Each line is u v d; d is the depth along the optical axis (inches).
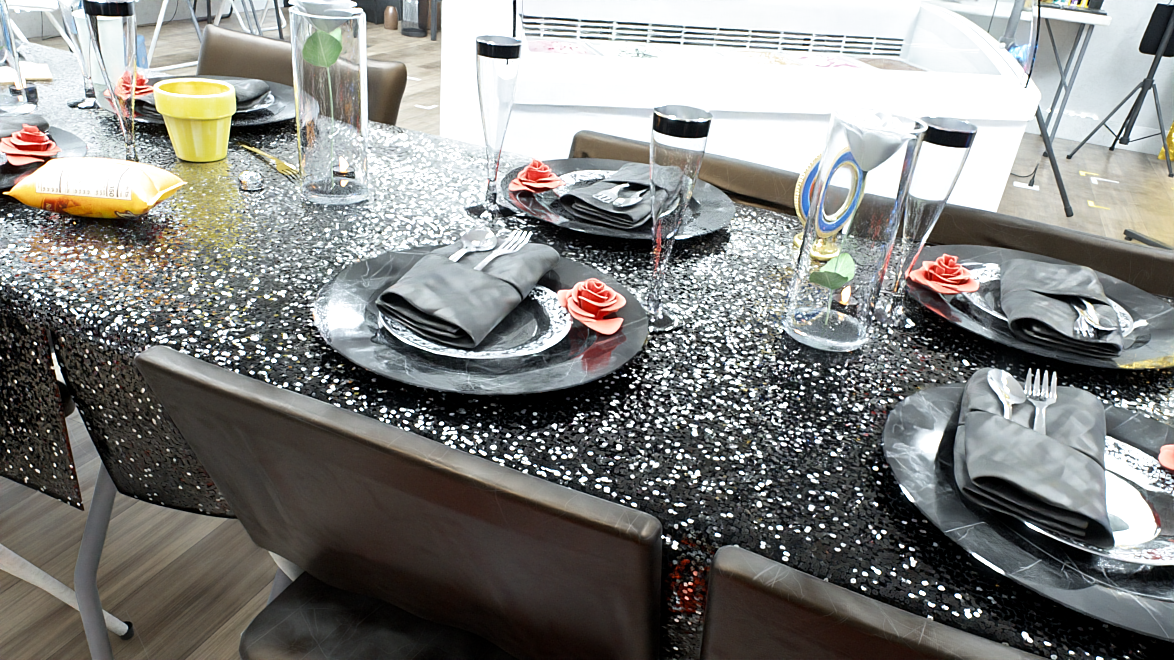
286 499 30.25
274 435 27.01
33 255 37.01
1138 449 31.07
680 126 32.59
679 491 27.05
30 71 61.74
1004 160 83.02
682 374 33.53
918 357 36.78
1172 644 23.37
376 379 31.04
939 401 32.12
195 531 65.63
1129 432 31.69
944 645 20.38
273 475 29.17
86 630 48.03
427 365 31.13
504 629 30.80
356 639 35.80
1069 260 47.61
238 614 59.09
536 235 44.58
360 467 25.95
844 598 21.35
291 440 26.75
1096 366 35.77
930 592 24.18
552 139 70.89
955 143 35.40
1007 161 83.16
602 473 27.47
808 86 74.41
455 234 43.70
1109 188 175.61
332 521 30.09
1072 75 186.76
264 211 43.88
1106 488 27.92
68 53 67.96
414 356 32.35
